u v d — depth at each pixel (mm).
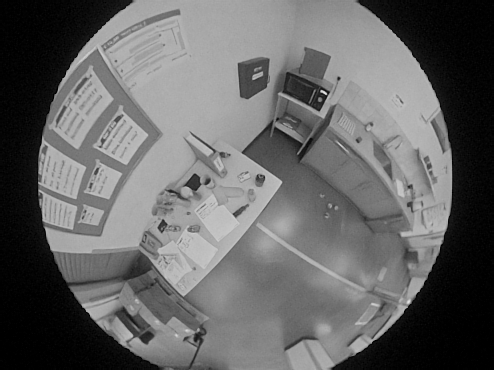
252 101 1058
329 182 1552
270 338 640
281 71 1017
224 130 1030
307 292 1006
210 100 665
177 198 638
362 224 1277
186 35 216
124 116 277
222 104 781
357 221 1311
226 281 1155
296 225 1395
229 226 755
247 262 1254
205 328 753
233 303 1012
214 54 409
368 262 979
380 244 1044
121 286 618
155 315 432
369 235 1177
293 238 1337
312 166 1511
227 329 774
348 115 915
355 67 458
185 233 737
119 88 180
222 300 1031
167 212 738
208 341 579
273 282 1129
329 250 1218
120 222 488
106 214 352
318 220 1394
